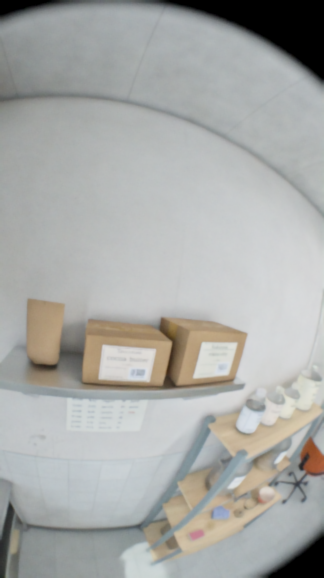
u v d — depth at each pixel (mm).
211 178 585
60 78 347
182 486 710
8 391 607
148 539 734
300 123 229
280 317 732
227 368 479
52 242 556
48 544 651
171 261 613
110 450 706
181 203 587
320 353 1431
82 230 562
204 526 545
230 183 597
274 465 636
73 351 616
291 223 671
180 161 561
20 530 645
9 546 378
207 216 606
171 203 583
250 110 327
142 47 187
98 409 660
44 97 441
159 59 232
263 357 749
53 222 547
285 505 648
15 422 630
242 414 616
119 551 657
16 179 504
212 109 413
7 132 458
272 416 592
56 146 500
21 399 618
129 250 590
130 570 451
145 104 485
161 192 573
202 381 471
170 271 618
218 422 690
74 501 756
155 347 435
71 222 554
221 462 664
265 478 606
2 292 557
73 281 583
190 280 632
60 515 781
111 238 578
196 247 618
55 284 577
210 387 454
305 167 447
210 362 462
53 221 546
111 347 424
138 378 441
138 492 799
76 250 570
